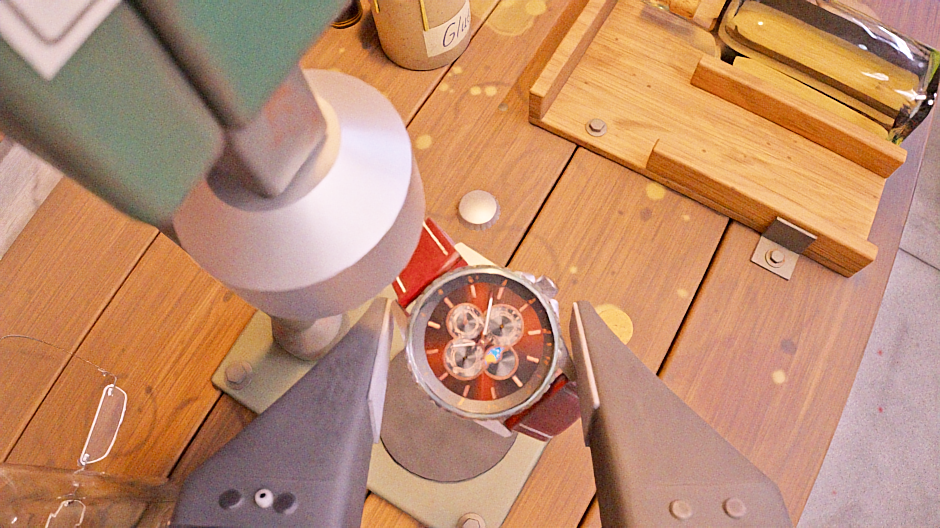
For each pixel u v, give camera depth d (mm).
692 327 396
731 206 406
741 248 412
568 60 430
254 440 130
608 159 442
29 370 420
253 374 396
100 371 415
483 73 475
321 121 93
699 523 113
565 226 426
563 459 374
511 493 360
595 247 420
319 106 91
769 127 431
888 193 417
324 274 97
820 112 403
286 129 86
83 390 411
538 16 492
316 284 98
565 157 445
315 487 120
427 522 358
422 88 475
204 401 403
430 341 164
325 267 97
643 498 118
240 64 54
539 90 419
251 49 54
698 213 423
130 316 428
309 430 133
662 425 134
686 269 409
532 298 161
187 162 54
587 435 149
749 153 425
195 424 398
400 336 398
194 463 389
